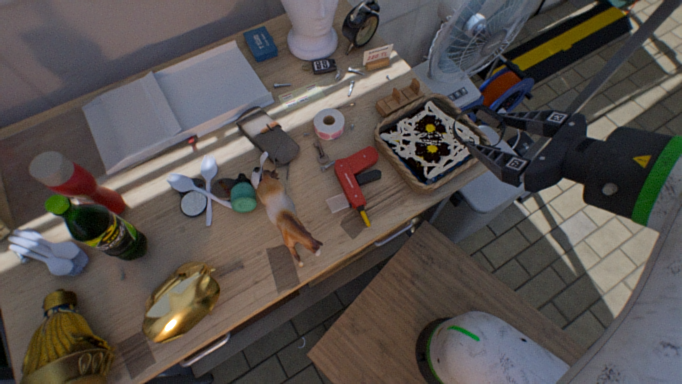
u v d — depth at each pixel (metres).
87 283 0.679
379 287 0.842
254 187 0.747
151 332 0.570
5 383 0.741
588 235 1.516
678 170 0.349
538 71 1.872
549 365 0.553
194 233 0.723
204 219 0.736
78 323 0.592
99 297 0.668
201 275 0.595
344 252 0.707
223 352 1.149
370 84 0.896
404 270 0.860
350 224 0.733
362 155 0.779
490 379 0.546
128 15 0.853
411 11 1.406
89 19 0.816
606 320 1.363
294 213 0.625
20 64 0.812
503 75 1.527
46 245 0.694
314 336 1.334
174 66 0.886
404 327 0.804
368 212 0.745
